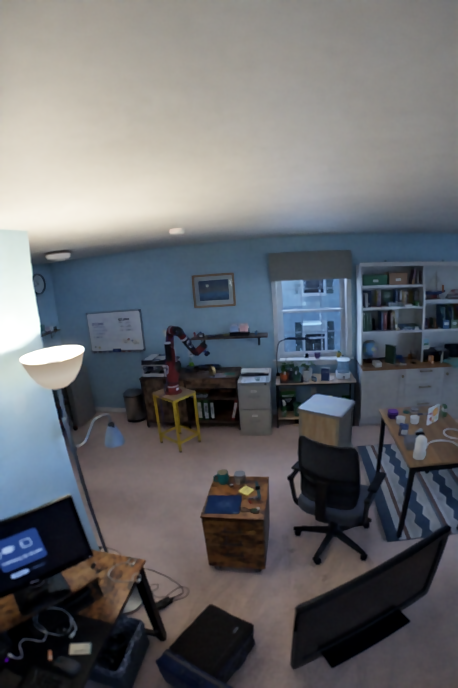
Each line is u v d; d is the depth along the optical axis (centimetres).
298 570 209.1
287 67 43.4
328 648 135.6
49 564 112.4
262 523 195.7
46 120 51.7
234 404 437.0
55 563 114.2
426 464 201.8
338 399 349.3
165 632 159.2
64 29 28.4
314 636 128.5
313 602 122.0
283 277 426.3
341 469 191.8
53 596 107.7
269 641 155.0
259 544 200.4
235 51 38.7
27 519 106.9
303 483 221.5
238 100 55.1
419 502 257.1
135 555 231.9
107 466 363.7
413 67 39.9
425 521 233.0
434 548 148.7
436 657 121.4
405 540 218.7
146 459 377.5
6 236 151.7
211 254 437.9
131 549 238.3
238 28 33.2
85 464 367.7
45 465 174.6
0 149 58.9
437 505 247.9
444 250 384.9
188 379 430.7
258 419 414.4
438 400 385.5
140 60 38.7
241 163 97.6
